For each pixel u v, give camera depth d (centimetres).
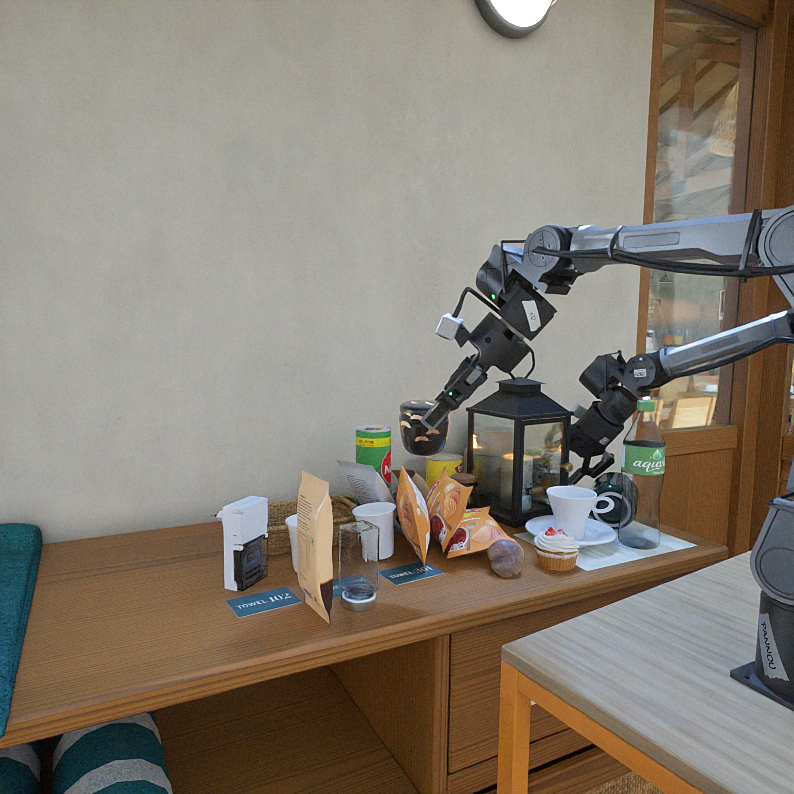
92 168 97.1
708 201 1093.7
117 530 104.2
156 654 65.4
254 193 109.2
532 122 135.7
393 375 125.9
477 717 82.6
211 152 105.2
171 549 96.7
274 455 115.8
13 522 97.0
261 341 112.5
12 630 67.2
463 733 81.8
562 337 146.0
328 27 112.4
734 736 48.8
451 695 80.4
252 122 107.8
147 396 104.3
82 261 97.8
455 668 80.1
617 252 64.2
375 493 96.2
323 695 106.0
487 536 93.1
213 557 93.5
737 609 71.5
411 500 89.2
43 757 90.0
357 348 121.6
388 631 71.8
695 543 102.2
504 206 134.5
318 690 107.5
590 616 69.3
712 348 99.4
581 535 100.4
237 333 110.3
